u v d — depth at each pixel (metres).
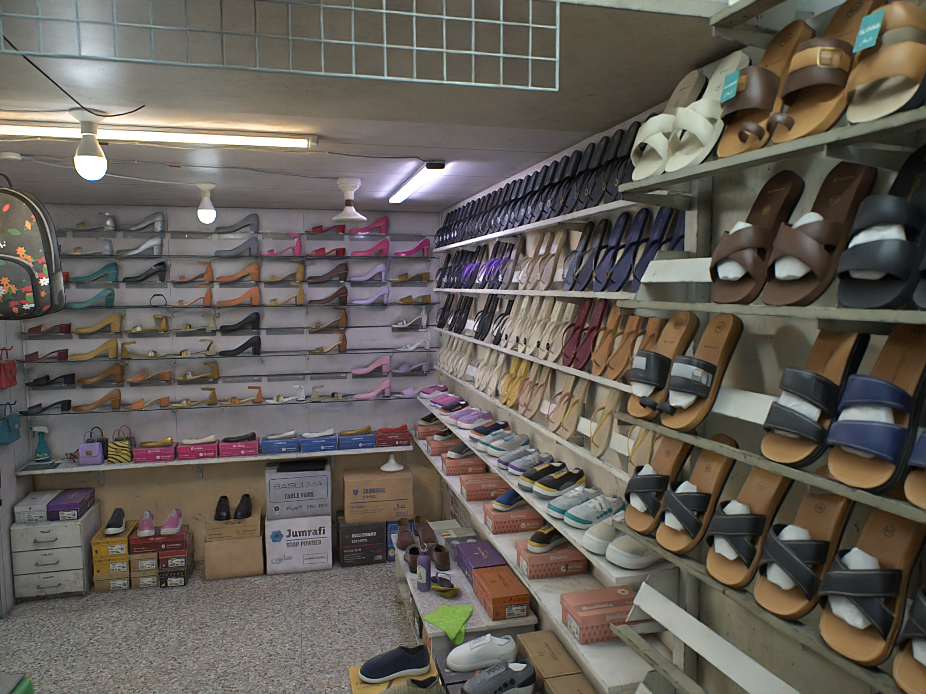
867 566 0.972
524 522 2.748
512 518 2.729
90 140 1.907
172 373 4.286
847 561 0.999
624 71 1.553
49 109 1.889
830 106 0.998
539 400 2.617
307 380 4.495
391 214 4.527
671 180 1.305
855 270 0.948
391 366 4.624
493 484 3.155
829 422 1.039
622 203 1.822
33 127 2.024
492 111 1.908
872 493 0.932
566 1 1.167
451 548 3.630
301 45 1.376
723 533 1.213
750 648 1.459
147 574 4.052
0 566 3.684
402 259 4.573
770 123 1.080
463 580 3.246
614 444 2.007
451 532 3.871
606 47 1.395
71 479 4.221
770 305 1.080
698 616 1.617
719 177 1.498
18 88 1.667
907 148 1.043
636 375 1.461
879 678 0.935
